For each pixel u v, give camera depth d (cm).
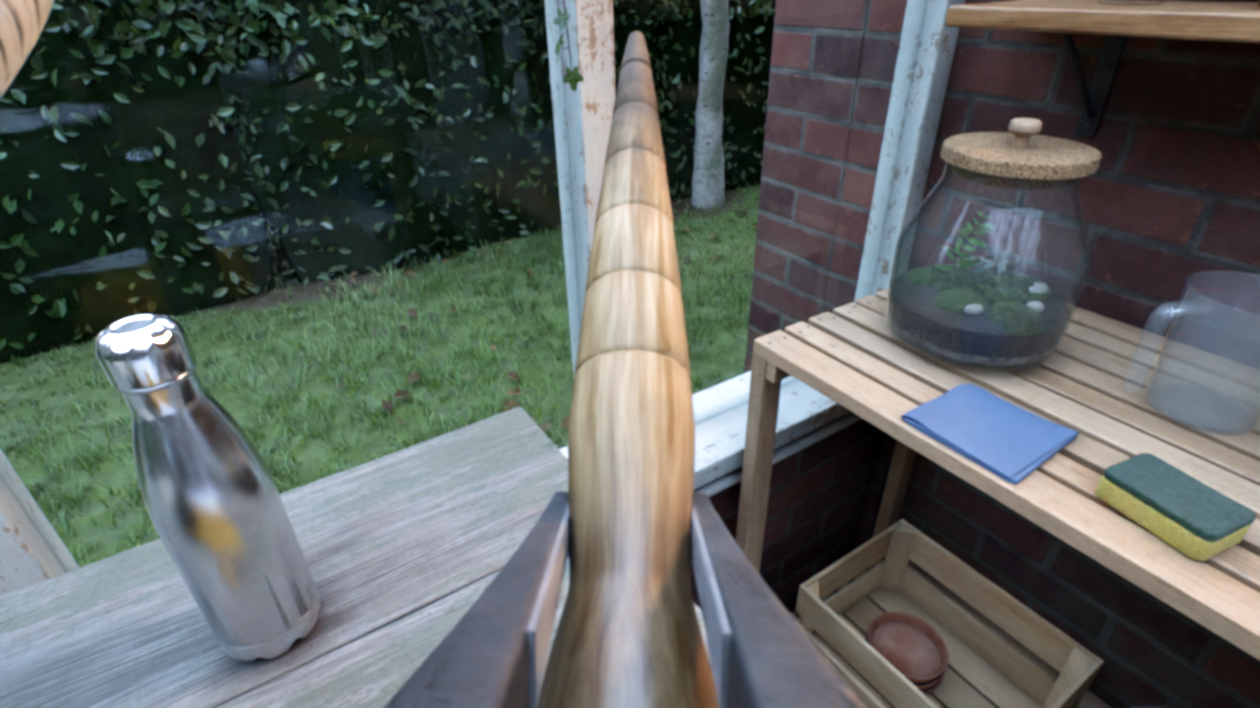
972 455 66.2
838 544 147.8
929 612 124.6
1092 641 109.9
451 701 7.2
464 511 59.2
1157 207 84.3
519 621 9.0
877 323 92.5
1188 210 81.7
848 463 133.7
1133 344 87.0
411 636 48.1
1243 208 77.2
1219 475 63.9
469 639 8.5
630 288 15.7
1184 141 80.0
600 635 11.4
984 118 99.4
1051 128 92.0
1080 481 63.6
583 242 78.4
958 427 70.4
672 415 14.0
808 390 116.9
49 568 60.5
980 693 112.4
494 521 58.1
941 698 111.2
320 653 47.1
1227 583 52.9
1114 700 109.8
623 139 19.5
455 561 54.2
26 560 58.2
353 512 59.4
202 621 49.7
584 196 74.7
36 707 44.1
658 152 19.5
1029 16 72.5
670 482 13.3
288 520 45.3
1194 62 77.0
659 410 13.9
